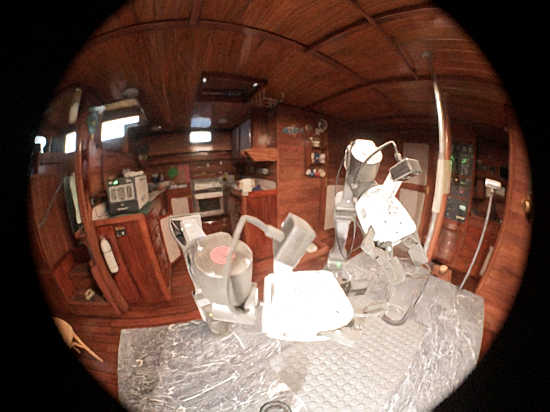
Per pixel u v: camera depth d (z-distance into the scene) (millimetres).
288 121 1953
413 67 637
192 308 1251
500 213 858
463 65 278
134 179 981
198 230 317
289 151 2062
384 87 1137
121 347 236
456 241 1355
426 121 1620
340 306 158
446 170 931
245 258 150
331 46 723
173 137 2395
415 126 2034
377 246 247
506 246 363
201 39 586
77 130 474
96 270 717
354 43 631
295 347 412
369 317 163
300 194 2304
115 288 889
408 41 410
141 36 340
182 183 2740
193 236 287
